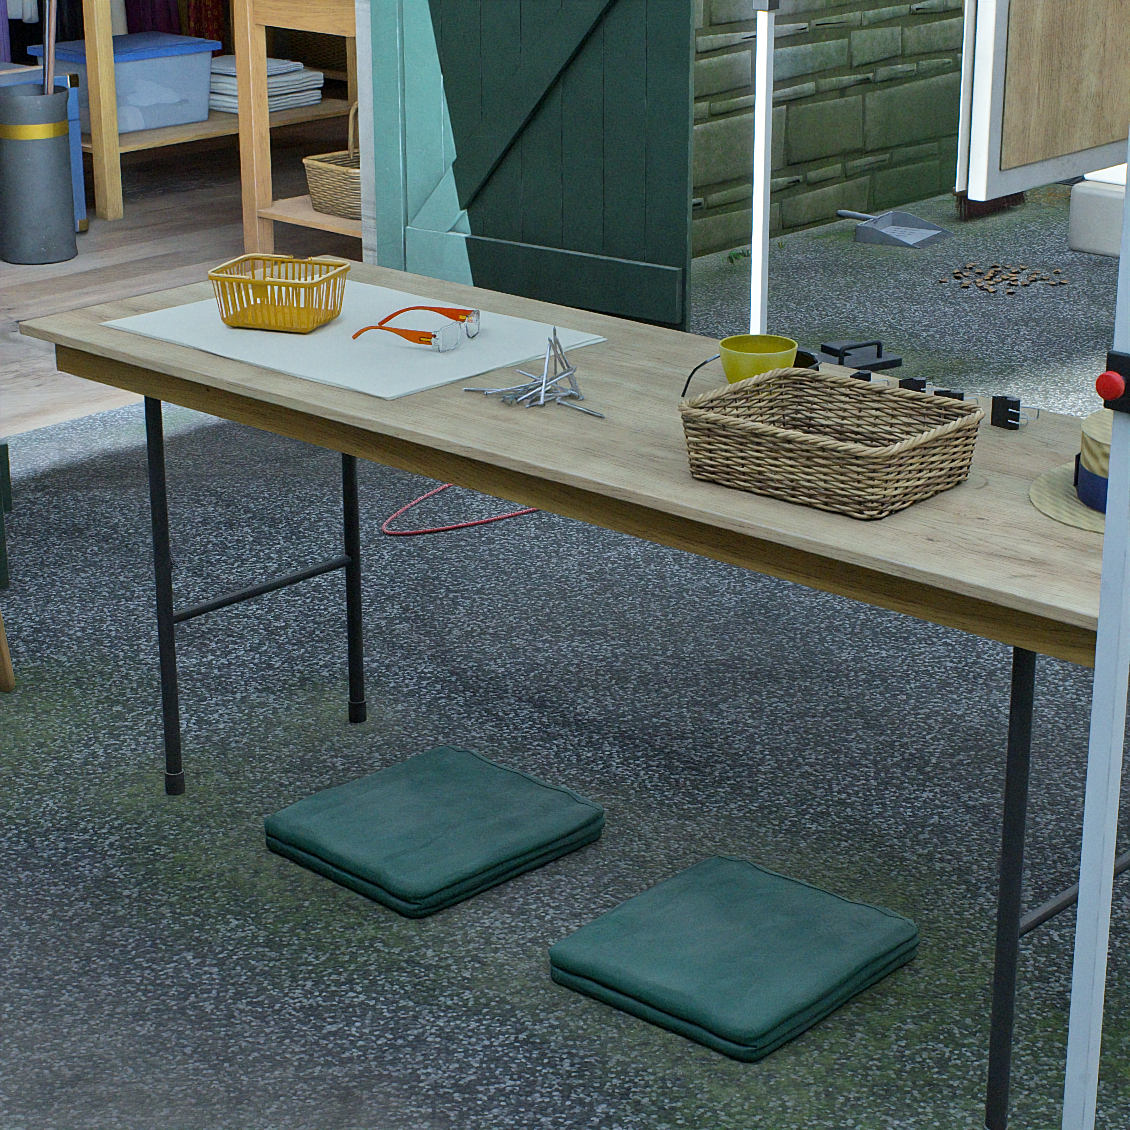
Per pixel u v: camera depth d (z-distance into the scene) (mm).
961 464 2912
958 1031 3208
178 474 5416
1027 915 2886
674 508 2890
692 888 3461
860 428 3157
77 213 7644
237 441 5644
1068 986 3316
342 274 3637
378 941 3438
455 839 3604
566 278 6134
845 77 7698
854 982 3268
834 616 4601
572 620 4585
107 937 3451
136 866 3654
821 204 7745
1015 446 3082
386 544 4983
